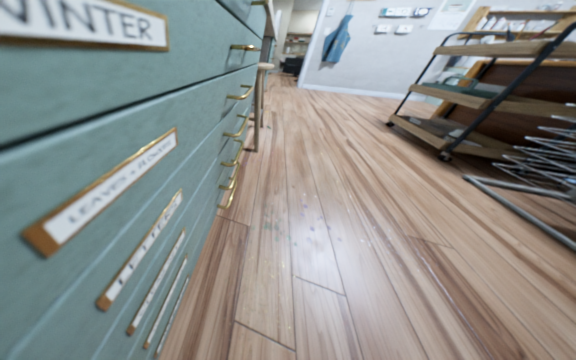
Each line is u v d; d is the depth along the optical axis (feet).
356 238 1.433
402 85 6.960
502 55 2.377
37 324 0.200
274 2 12.396
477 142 2.765
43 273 0.189
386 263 1.268
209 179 0.847
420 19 5.933
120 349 0.386
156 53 0.284
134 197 0.313
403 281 1.170
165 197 0.432
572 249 1.457
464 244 1.441
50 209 0.181
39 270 0.184
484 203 1.894
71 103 0.178
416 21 5.986
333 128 3.676
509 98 2.717
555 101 2.422
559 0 4.886
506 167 2.624
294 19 15.089
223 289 1.073
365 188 2.002
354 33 6.675
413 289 1.132
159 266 0.493
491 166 2.625
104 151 0.229
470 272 1.246
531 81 2.691
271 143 2.885
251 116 4.069
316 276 1.166
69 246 0.212
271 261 1.235
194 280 1.106
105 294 0.289
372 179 2.163
